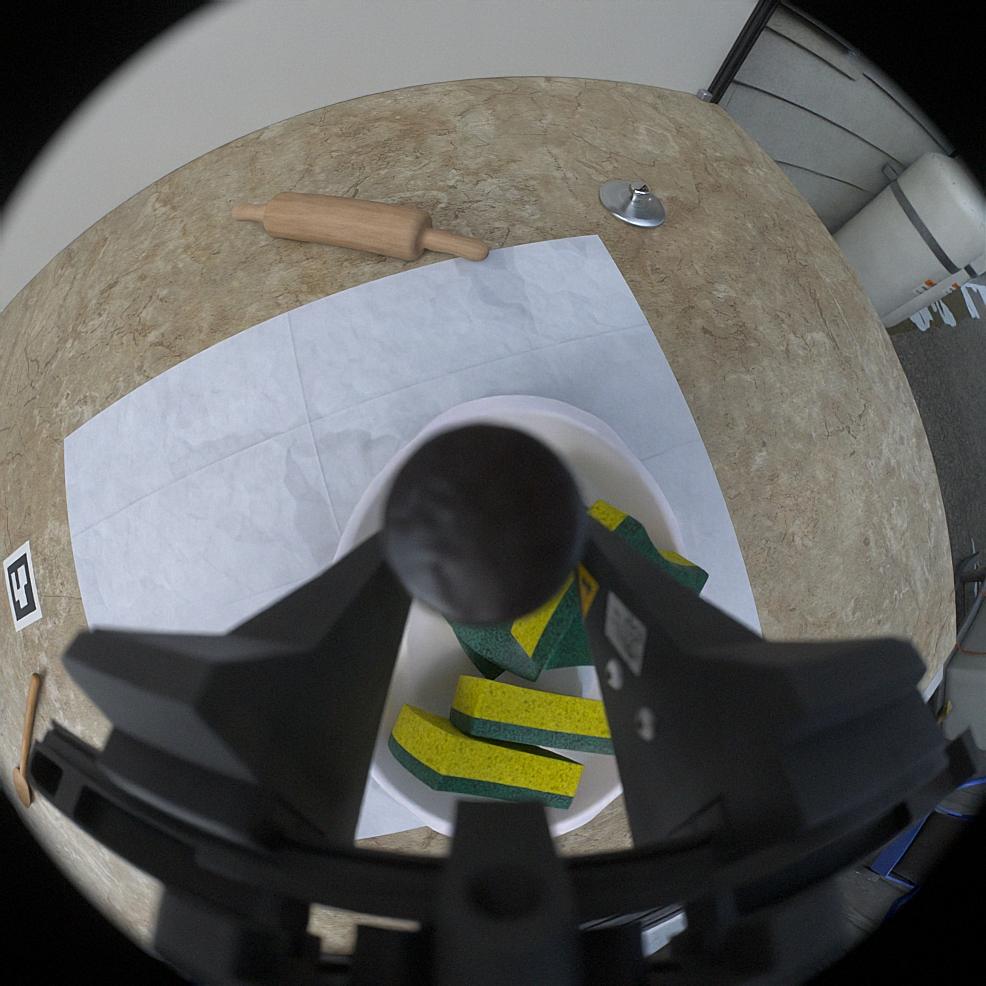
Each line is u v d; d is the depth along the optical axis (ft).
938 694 3.025
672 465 0.938
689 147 1.163
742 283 1.059
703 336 1.004
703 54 0.980
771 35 0.894
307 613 0.198
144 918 0.511
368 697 0.238
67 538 0.740
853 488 1.009
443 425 0.702
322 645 0.180
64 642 0.693
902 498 1.043
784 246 1.129
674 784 0.169
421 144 1.017
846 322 1.117
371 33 0.743
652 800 0.190
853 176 2.321
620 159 1.091
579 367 0.946
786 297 1.081
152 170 0.853
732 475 0.955
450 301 0.937
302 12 0.532
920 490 1.068
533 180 1.029
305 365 0.880
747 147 1.240
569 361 0.946
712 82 1.170
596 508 0.563
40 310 0.795
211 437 0.834
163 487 0.803
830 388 1.049
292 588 0.814
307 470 0.850
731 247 1.081
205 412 0.839
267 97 0.851
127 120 0.552
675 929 2.719
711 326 1.014
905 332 5.096
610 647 0.263
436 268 0.947
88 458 0.779
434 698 0.789
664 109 1.206
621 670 0.244
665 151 1.135
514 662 0.645
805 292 1.102
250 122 0.927
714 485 0.944
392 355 0.904
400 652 0.792
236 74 0.672
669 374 0.972
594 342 0.960
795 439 0.998
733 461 0.961
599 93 1.171
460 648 0.809
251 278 0.897
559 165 1.052
